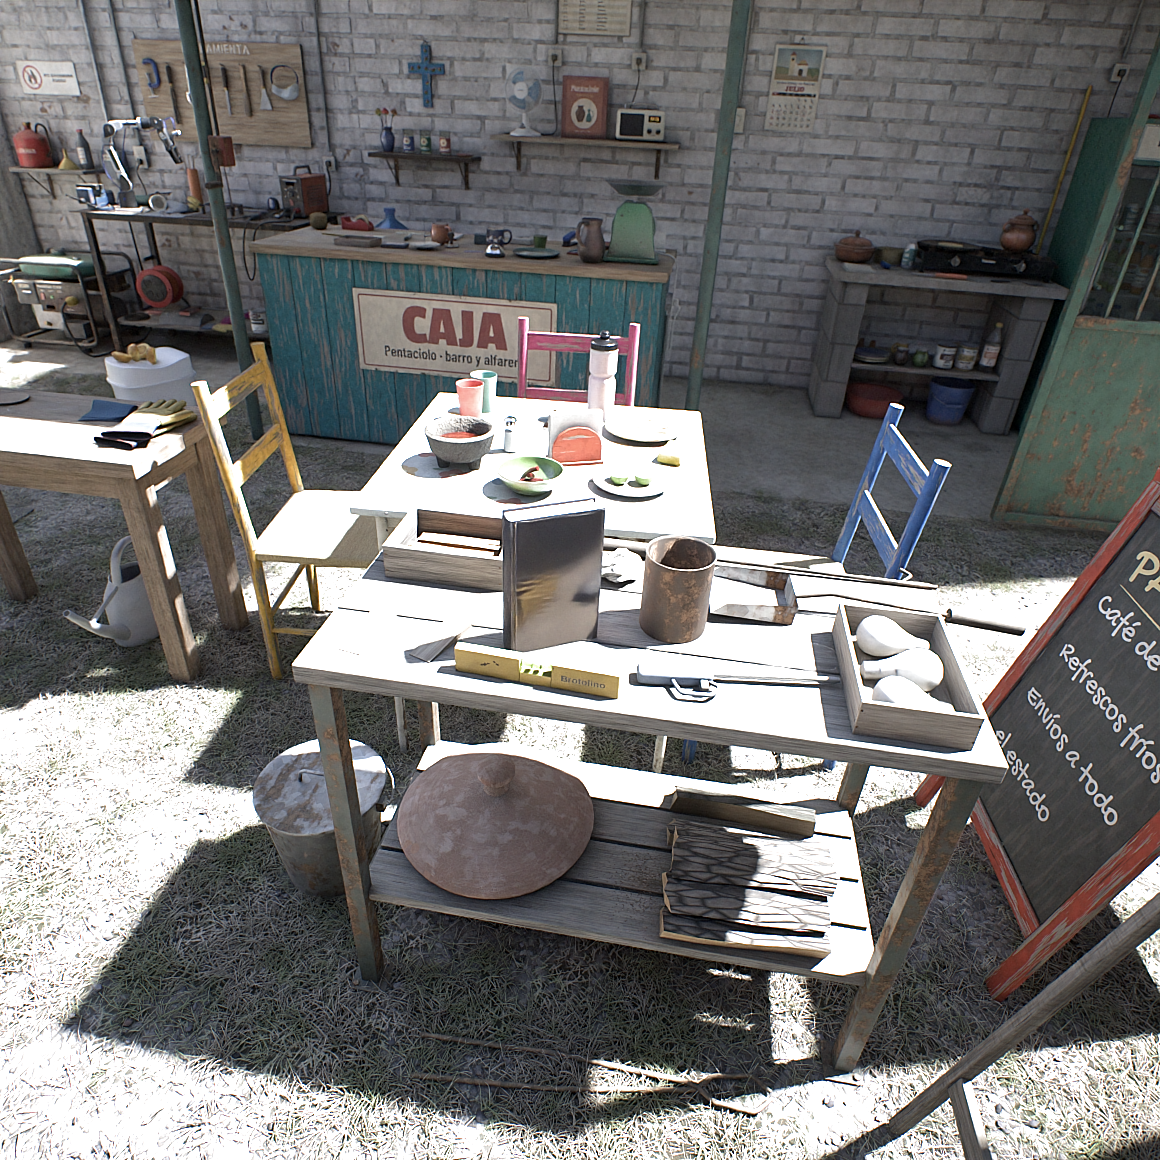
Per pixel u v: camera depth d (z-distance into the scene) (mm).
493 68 4240
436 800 1442
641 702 1026
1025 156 4045
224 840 1731
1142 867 1267
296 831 1471
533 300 3283
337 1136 1251
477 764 1423
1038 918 1446
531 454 1868
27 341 4902
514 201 4575
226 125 4595
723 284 4621
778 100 4096
